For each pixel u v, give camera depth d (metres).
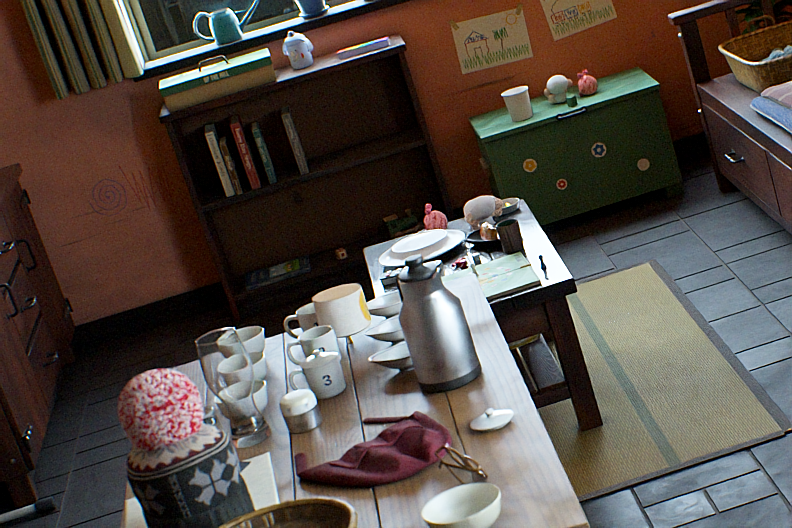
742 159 5.956
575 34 6.796
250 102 6.621
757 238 5.931
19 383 5.501
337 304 3.486
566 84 6.545
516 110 6.470
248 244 6.765
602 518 4.303
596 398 4.996
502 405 3.038
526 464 2.785
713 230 6.122
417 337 3.136
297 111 6.661
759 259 5.727
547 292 4.643
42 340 6.027
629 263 6.028
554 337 4.720
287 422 3.164
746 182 6.043
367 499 2.819
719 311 5.389
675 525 4.170
